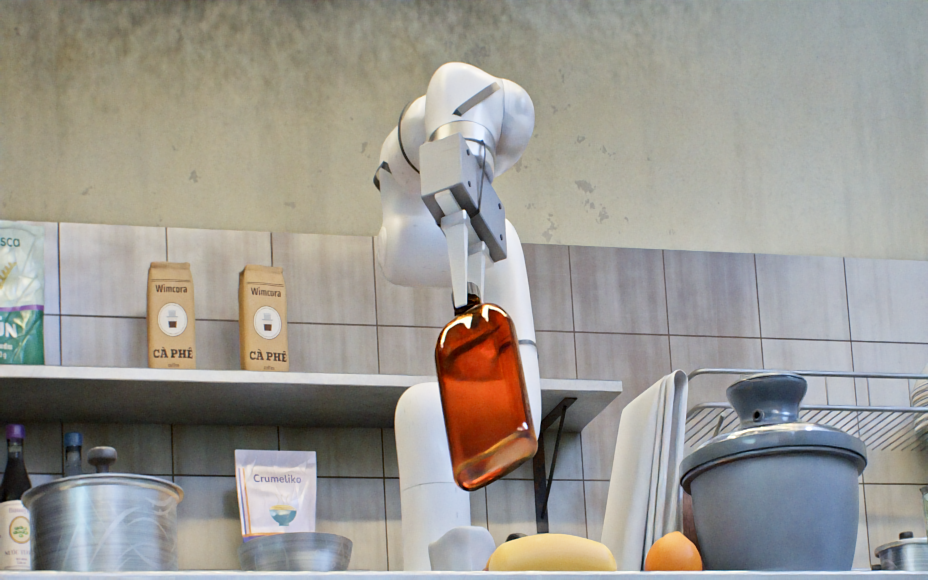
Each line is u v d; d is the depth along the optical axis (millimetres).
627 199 5176
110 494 2495
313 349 4871
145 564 2496
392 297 4948
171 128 4887
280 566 2531
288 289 4881
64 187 4791
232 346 4819
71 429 4681
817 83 5386
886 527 5191
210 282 4833
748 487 2702
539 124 5148
